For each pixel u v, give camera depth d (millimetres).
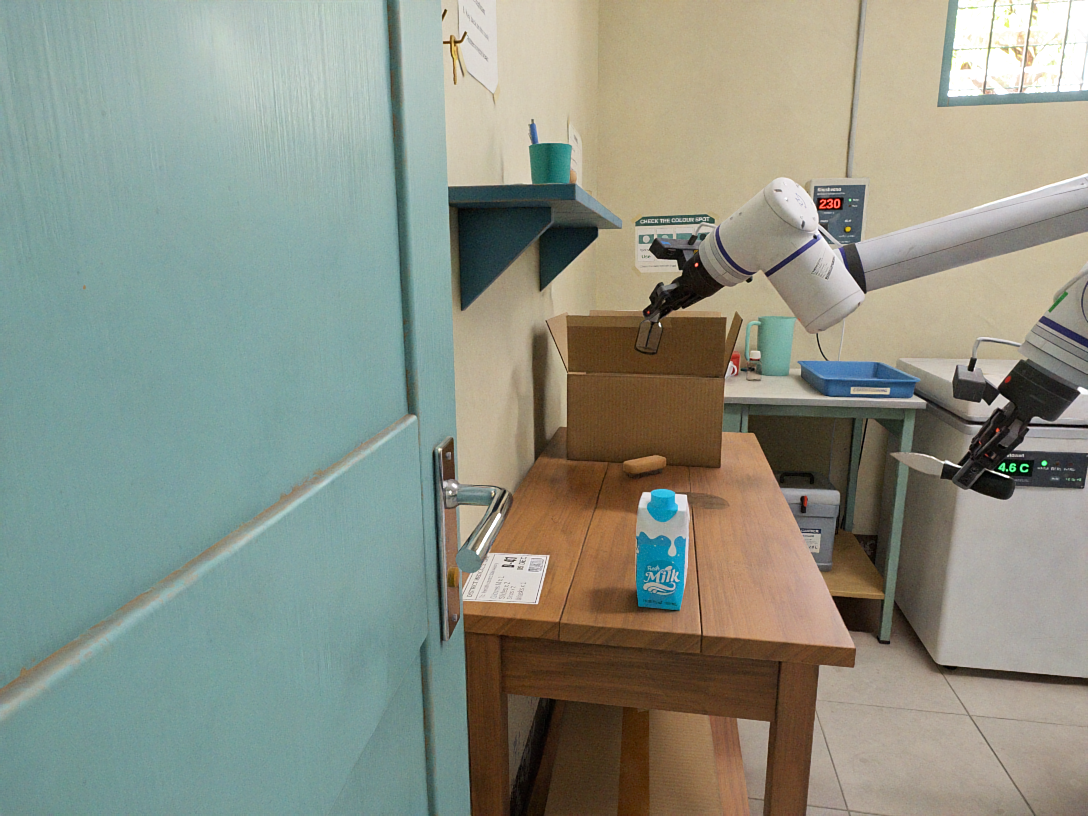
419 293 501
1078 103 2297
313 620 342
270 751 303
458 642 639
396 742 495
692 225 2596
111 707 209
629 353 1421
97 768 204
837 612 851
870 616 2369
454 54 768
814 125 2452
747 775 1643
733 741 1529
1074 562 1891
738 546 1049
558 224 1365
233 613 272
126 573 225
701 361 1395
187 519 255
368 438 430
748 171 2523
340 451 389
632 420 1457
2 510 180
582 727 1232
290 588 318
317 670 348
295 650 324
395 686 466
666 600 855
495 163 1133
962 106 2359
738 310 2635
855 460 2610
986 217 1077
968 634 1986
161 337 239
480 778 938
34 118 187
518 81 1277
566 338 1571
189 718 246
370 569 416
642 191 2604
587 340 1429
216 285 270
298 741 329
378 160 437
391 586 454
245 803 284
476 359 1058
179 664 240
